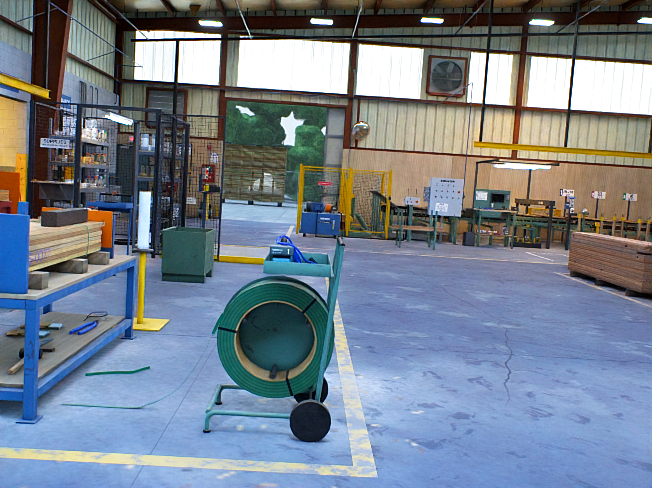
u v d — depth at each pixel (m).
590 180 20.186
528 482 2.794
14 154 13.961
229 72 19.854
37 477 2.552
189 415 3.323
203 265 7.472
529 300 7.841
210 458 2.826
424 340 5.355
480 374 4.441
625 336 6.053
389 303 7.003
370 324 5.850
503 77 20.030
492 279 9.616
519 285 9.143
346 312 6.340
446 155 20.031
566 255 14.804
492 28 19.903
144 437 3.008
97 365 4.078
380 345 5.084
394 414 3.535
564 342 5.624
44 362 3.512
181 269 7.470
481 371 4.518
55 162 9.903
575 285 9.544
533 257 13.739
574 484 2.804
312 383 3.306
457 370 4.504
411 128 20.106
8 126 13.910
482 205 16.191
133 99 19.873
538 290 8.761
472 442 3.206
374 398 3.784
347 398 3.750
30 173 9.391
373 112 20.040
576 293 8.709
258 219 21.167
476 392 4.027
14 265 3.059
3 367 3.379
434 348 5.100
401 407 3.657
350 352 4.807
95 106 9.331
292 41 19.818
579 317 6.899
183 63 19.829
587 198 20.231
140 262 5.199
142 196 5.134
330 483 2.664
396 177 20.056
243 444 3.001
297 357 3.450
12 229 3.044
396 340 5.290
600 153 15.963
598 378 4.533
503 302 7.565
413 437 3.222
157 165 9.418
